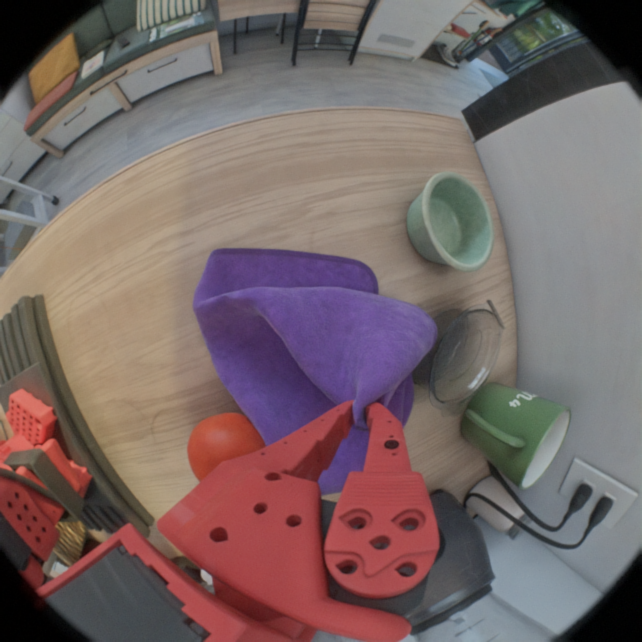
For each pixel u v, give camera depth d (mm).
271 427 129
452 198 158
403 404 166
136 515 137
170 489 157
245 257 144
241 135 132
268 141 137
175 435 153
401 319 129
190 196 132
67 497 56
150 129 765
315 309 132
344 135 147
